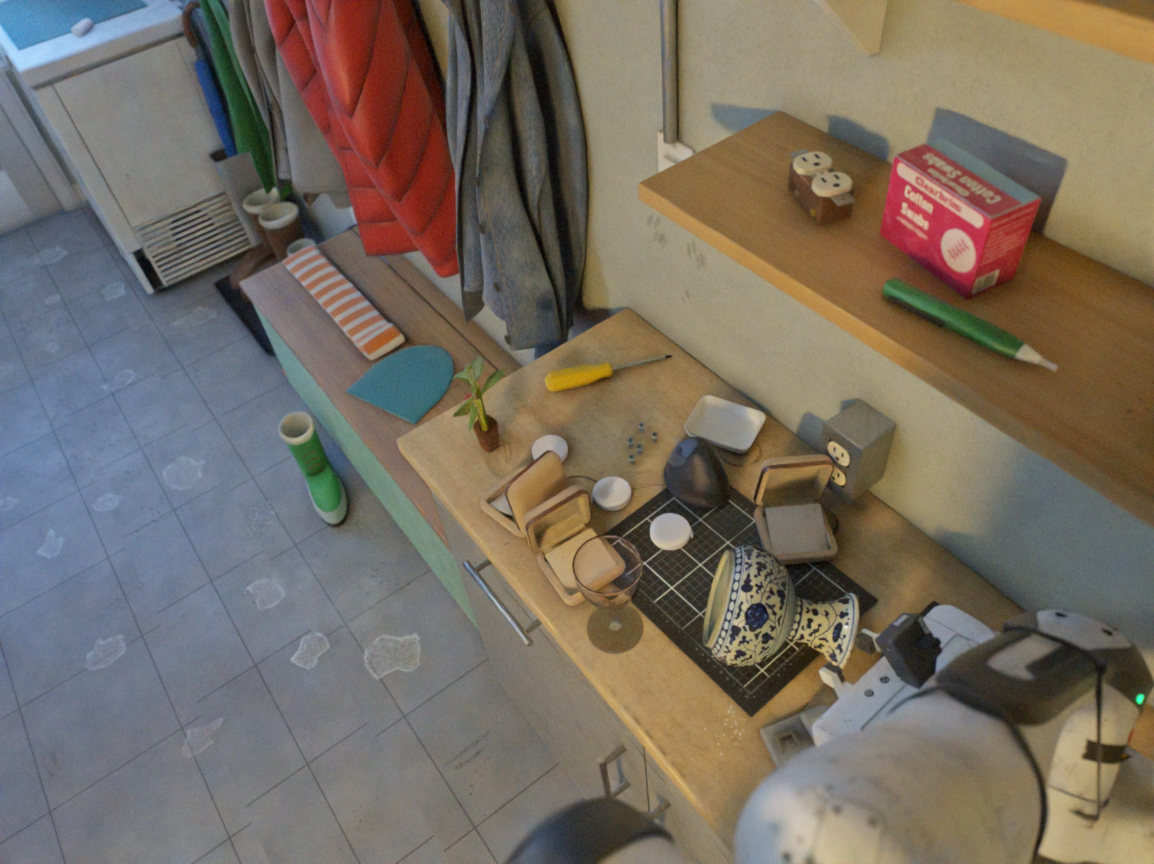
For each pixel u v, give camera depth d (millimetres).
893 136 849
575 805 420
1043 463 899
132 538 2424
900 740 441
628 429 1288
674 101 1080
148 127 2815
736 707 990
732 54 974
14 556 2425
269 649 2143
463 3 1182
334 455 2552
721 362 1317
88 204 3471
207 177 3017
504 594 1361
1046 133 721
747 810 410
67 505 2532
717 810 918
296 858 1807
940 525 1085
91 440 2702
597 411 1318
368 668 2080
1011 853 422
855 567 1094
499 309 1460
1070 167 719
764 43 927
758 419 1266
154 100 2780
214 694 2077
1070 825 599
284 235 2931
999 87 735
